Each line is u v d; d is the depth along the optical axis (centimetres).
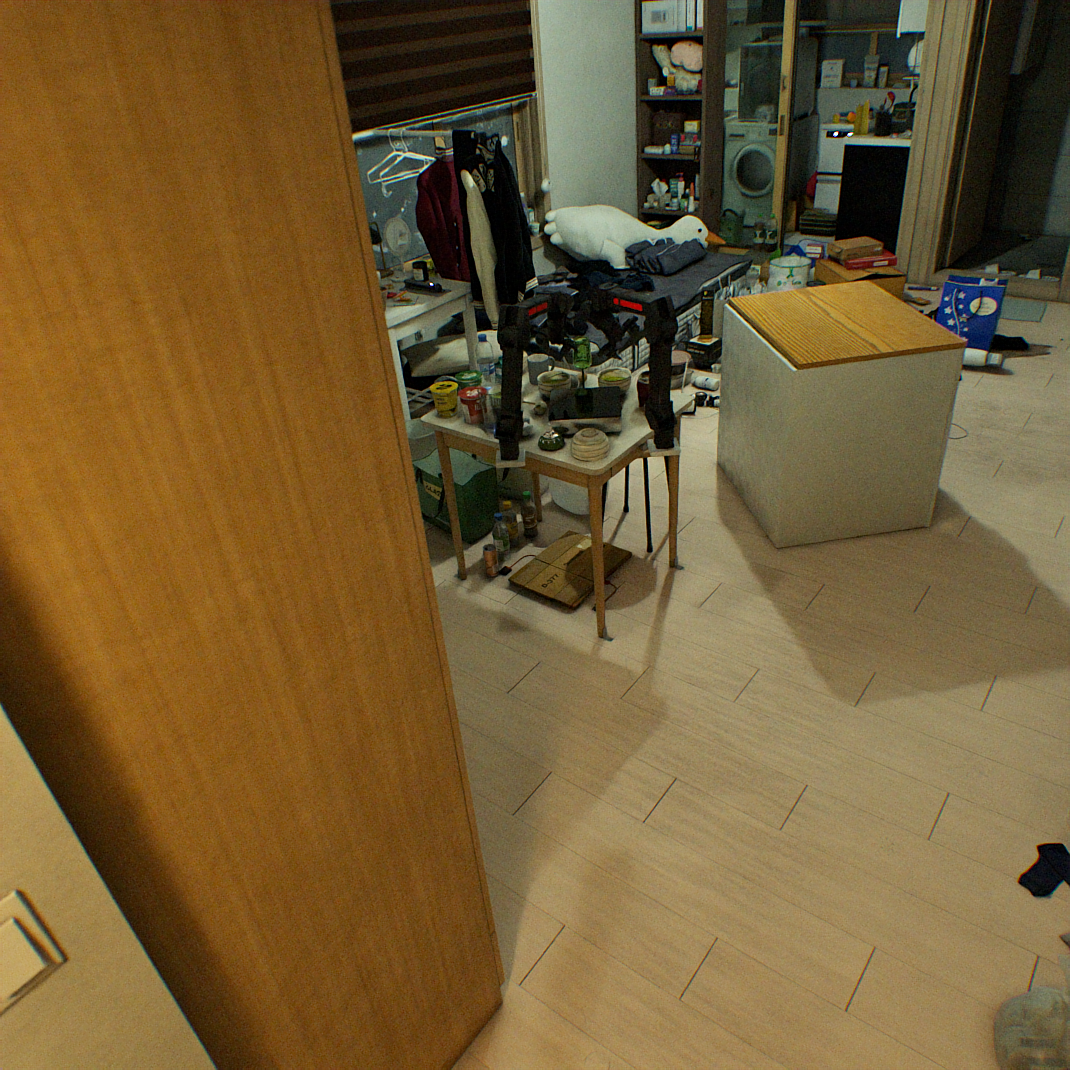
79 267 76.9
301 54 88.6
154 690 95.8
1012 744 244.5
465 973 174.8
